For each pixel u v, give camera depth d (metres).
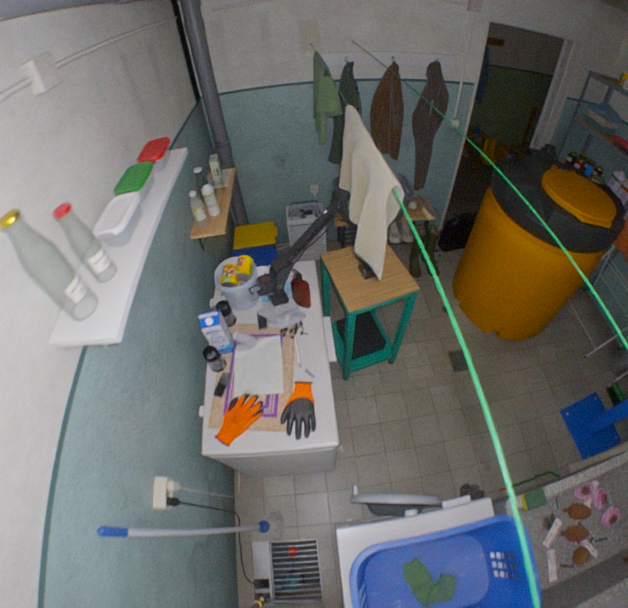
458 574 0.828
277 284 1.374
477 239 2.094
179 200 1.491
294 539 1.604
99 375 0.759
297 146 2.285
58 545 0.458
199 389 1.525
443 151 2.380
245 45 1.642
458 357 2.263
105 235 0.699
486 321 2.288
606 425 1.607
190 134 1.677
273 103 1.990
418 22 1.566
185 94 1.580
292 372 1.357
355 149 0.746
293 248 1.295
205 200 1.623
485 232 1.965
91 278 0.688
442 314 2.497
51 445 0.532
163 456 1.034
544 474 1.653
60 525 0.485
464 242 2.863
